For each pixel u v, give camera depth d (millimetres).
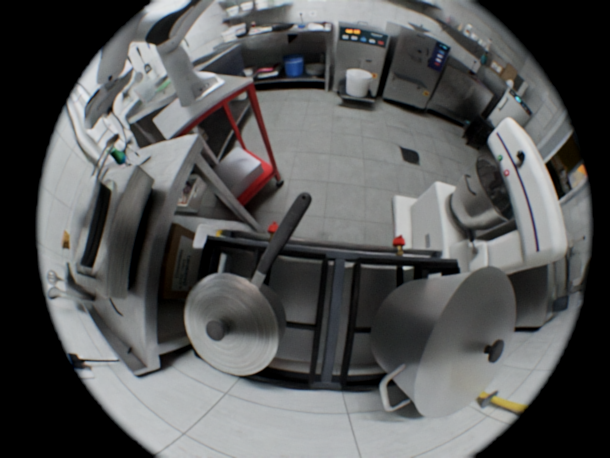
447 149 1530
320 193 1314
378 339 262
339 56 1209
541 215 179
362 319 467
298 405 270
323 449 118
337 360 426
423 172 1398
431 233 850
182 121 432
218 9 562
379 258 379
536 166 179
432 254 471
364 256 410
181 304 908
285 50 1580
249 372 202
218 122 1375
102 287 142
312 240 491
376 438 136
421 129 1614
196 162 408
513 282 483
